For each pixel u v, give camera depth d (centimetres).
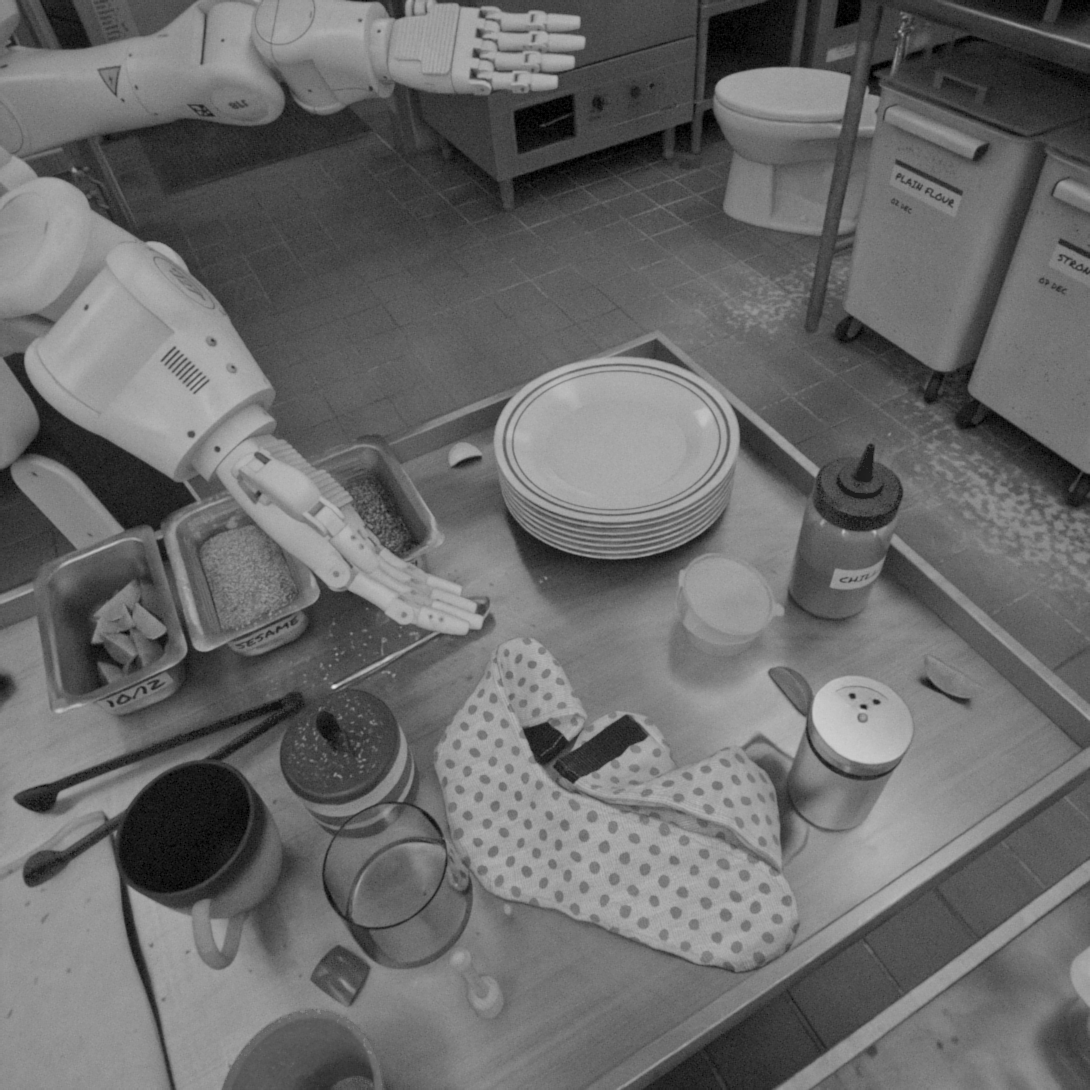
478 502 80.8
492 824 57.9
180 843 55.1
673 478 72.7
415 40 73.5
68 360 43.9
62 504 90.3
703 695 64.6
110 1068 49.4
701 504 70.7
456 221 296.5
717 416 76.2
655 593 71.6
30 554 200.6
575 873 54.0
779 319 240.3
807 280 252.9
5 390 76.0
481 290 264.1
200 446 45.7
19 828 61.6
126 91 79.3
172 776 52.2
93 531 93.3
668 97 292.1
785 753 60.7
